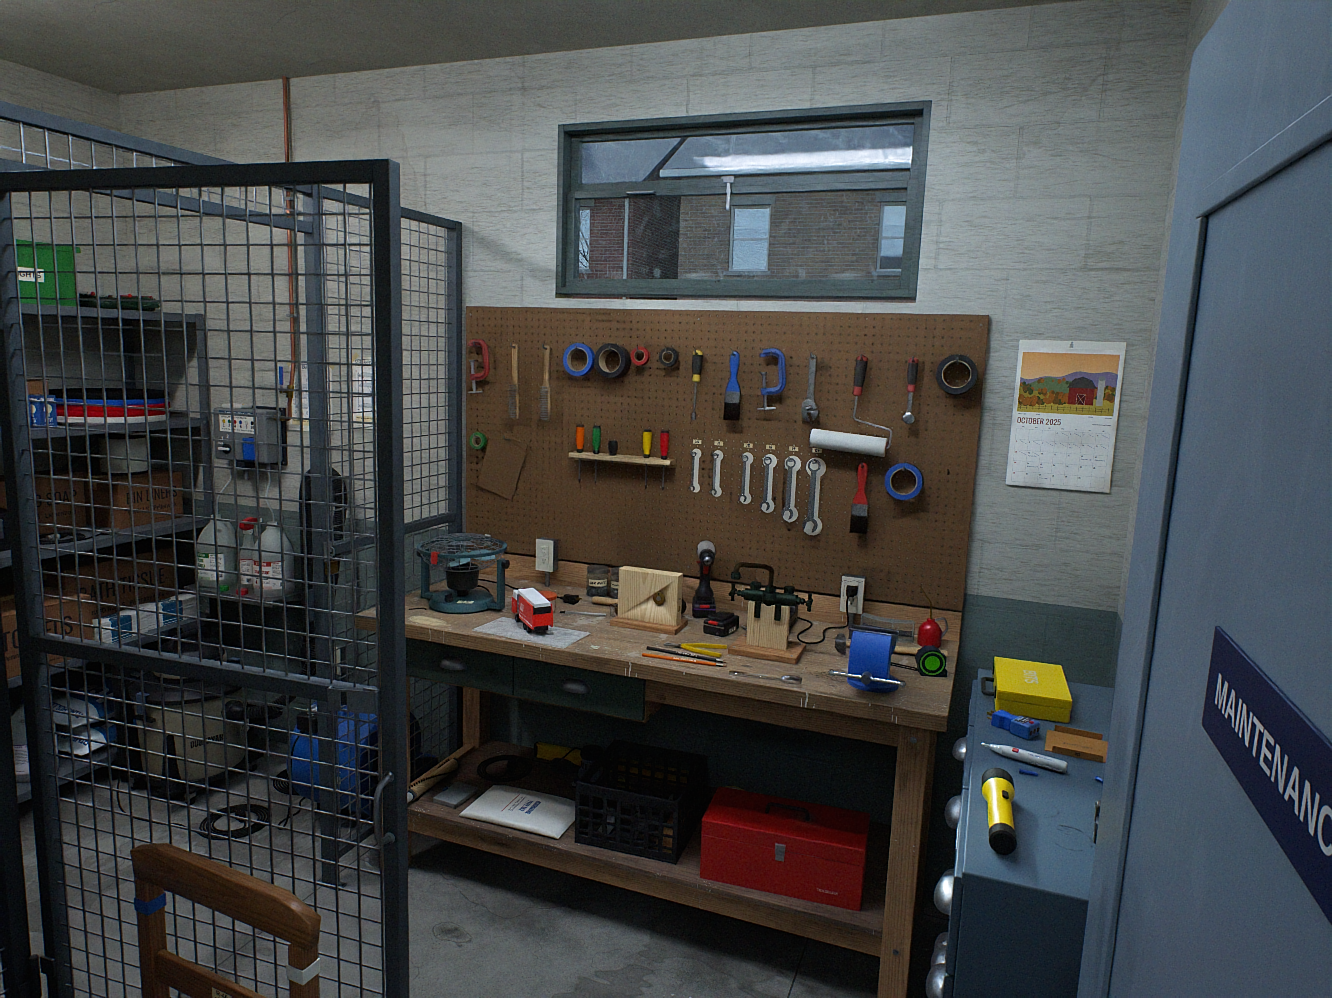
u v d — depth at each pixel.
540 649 2.550
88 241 3.630
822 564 2.854
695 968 2.535
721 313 2.862
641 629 2.727
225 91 3.493
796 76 2.701
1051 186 2.491
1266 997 0.449
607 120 2.938
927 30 2.552
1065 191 2.481
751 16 2.598
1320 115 0.465
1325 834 0.391
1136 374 2.478
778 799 2.652
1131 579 0.870
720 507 2.954
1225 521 0.586
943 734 2.811
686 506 2.998
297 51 3.058
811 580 2.875
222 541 3.651
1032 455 2.598
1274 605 0.485
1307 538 0.448
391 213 1.433
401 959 1.647
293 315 3.482
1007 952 1.223
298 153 3.407
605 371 2.972
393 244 1.445
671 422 2.976
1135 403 2.489
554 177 3.035
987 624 2.716
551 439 3.150
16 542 1.779
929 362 2.651
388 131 3.249
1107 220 2.453
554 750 3.250
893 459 2.728
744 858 2.502
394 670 1.552
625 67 2.892
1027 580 2.657
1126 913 0.766
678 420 2.966
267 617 3.793
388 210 1.428
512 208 3.109
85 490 3.542
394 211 1.441
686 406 2.949
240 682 1.661
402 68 3.192
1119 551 2.555
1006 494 2.645
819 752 2.970
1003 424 2.622
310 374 2.591
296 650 3.758
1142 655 0.766
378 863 2.992
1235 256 0.617
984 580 2.702
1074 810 1.412
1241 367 0.581
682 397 2.950
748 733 3.054
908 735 2.245
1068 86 2.443
